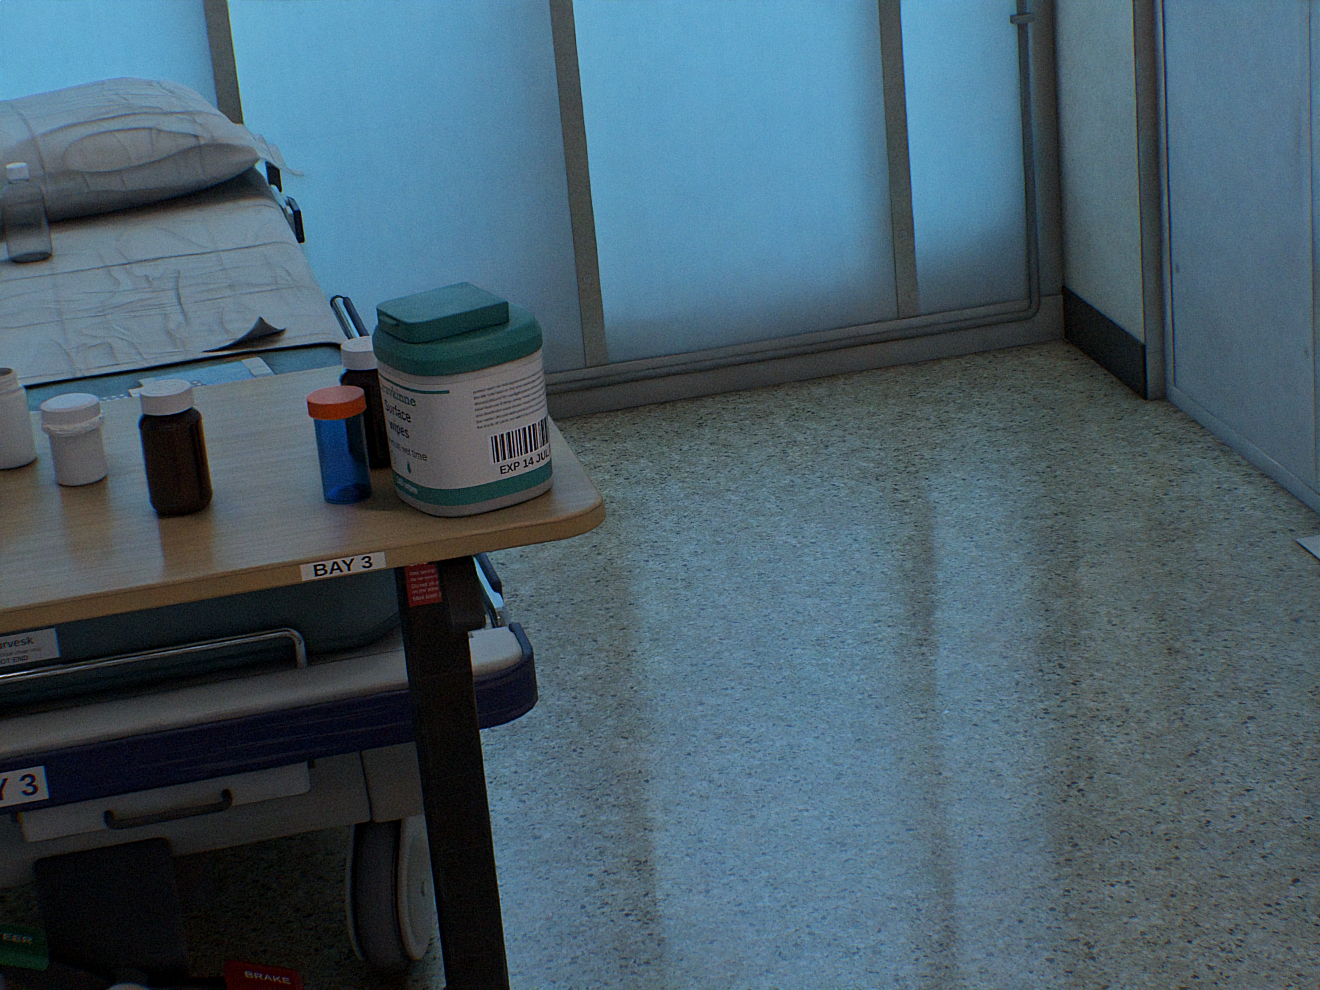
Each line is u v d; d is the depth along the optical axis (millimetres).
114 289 4201
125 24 5213
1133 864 3820
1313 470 4847
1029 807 3990
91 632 3205
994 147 5640
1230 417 5152
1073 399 5458
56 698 3226
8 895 4011
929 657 4463
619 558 4934
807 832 3978
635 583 4828
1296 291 4802
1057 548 4811
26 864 3439
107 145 4532
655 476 5276
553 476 2709
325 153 5360
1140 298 5375
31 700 3217
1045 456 5200
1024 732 4201
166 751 3158
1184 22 5073
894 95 5561
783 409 5545
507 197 5460
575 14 5383
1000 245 5703
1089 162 5516
